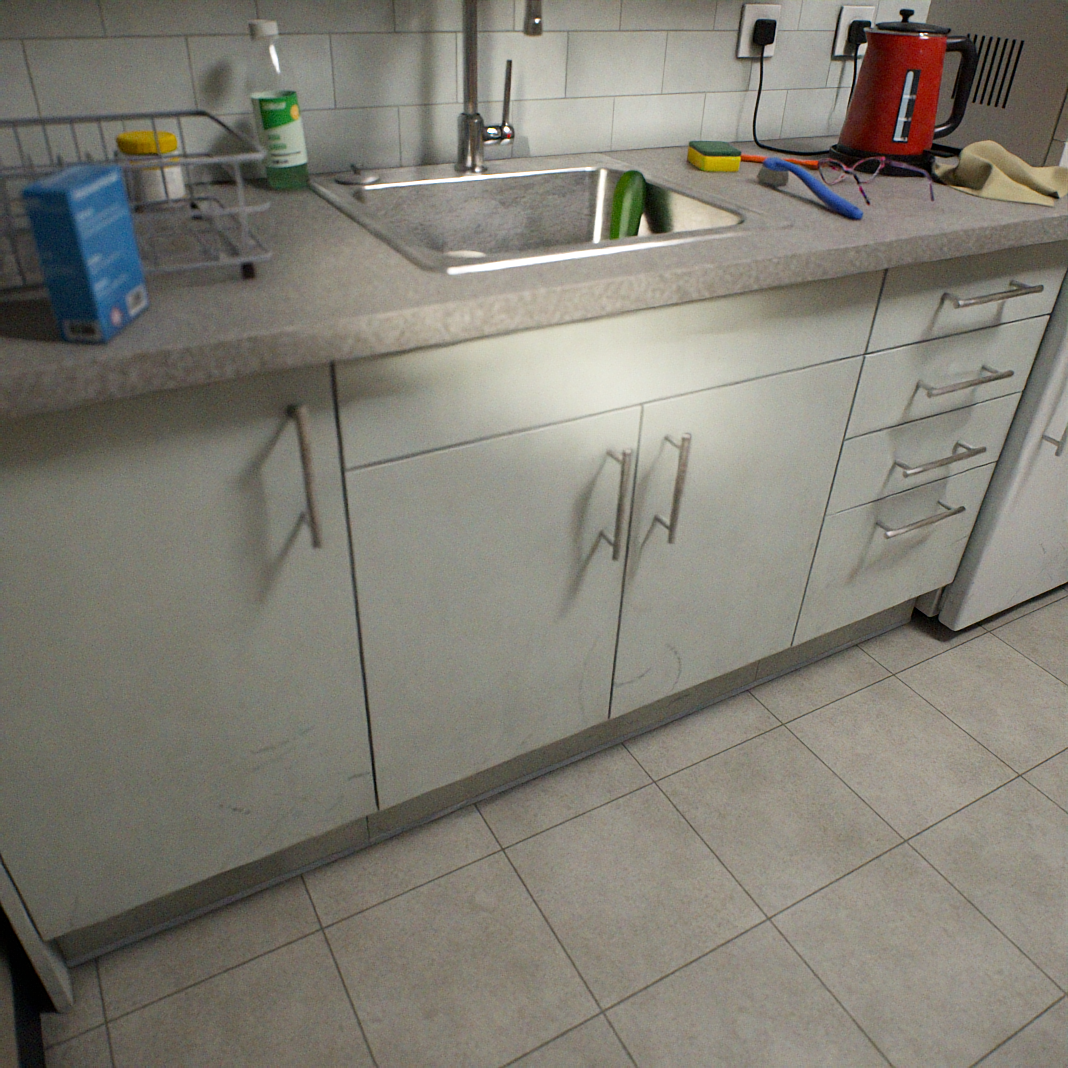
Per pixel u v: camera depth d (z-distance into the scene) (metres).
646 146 1.610
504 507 1.116
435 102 1.385
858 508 1.511
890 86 1.440
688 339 1.125
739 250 1.085
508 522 1.133
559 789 1.534
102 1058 1.138
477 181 1.364
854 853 1.444
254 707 1.082
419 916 1.325
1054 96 1.487
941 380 1.441
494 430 1.048
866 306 1.259
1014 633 1.931
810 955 1.293
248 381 0.869
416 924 1.314
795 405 1.293
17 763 0.958
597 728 1.575
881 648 1.874
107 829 1.065
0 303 0.853
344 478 0.982
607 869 1.404
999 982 1.266
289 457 0.933
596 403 1.104
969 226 1.229
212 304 0.867
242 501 0.932
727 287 1.060
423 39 1.329
